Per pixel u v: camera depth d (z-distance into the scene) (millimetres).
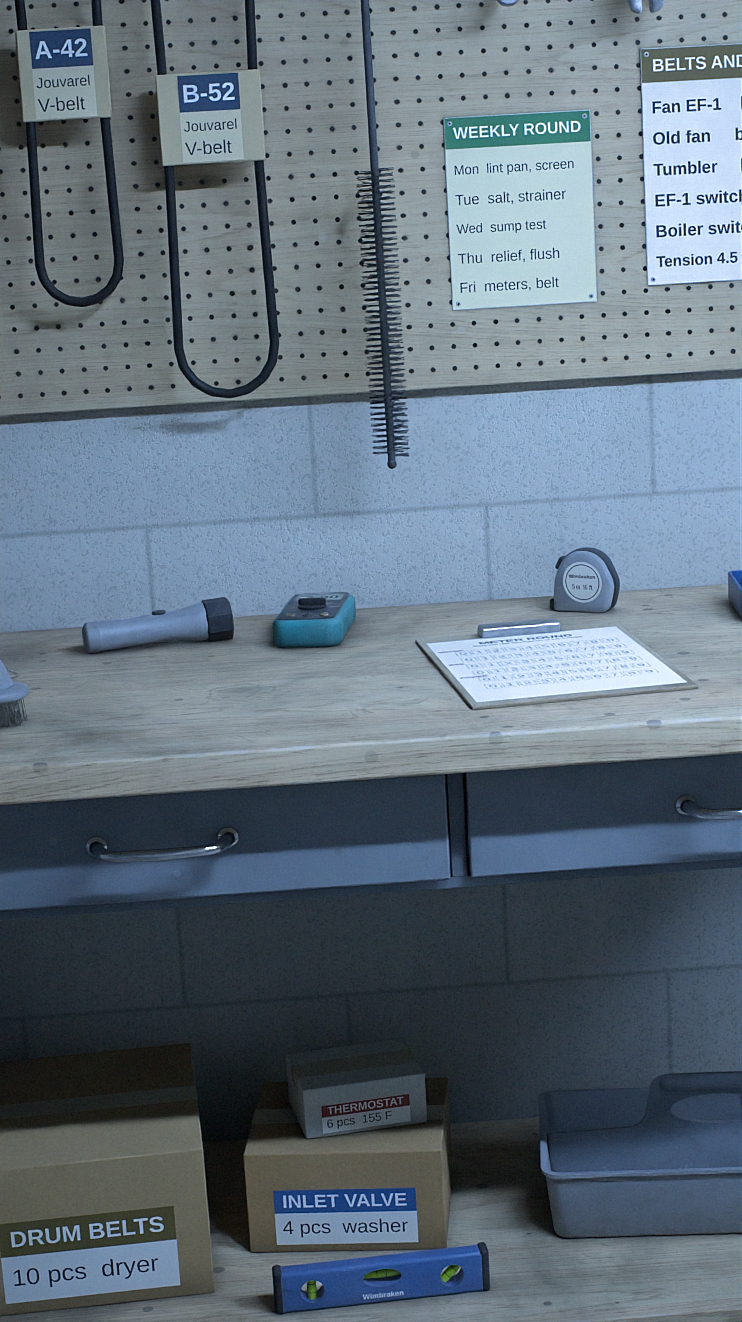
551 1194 2548
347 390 2702
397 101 2632
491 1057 2916
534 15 2619
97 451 2720
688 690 2293
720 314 2706
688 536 2781
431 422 2734
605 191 2667
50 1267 2456
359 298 2679
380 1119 2585
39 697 2420
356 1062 2625
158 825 2237
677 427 2751
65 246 2648
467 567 2775
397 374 2619
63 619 2762
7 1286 2455
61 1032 2877
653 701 2258
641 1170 2528
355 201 2654
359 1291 2438
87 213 2641
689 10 2627
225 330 2679
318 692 2372
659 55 2634
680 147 2658
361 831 2249
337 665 2486
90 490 2730
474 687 2337
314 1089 2562
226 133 2580
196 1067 2898
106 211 2642
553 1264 2506
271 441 2728
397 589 2776
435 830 2253
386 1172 2537
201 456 2728
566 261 2680
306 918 2862
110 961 2860
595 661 2417
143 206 2643
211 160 2586
